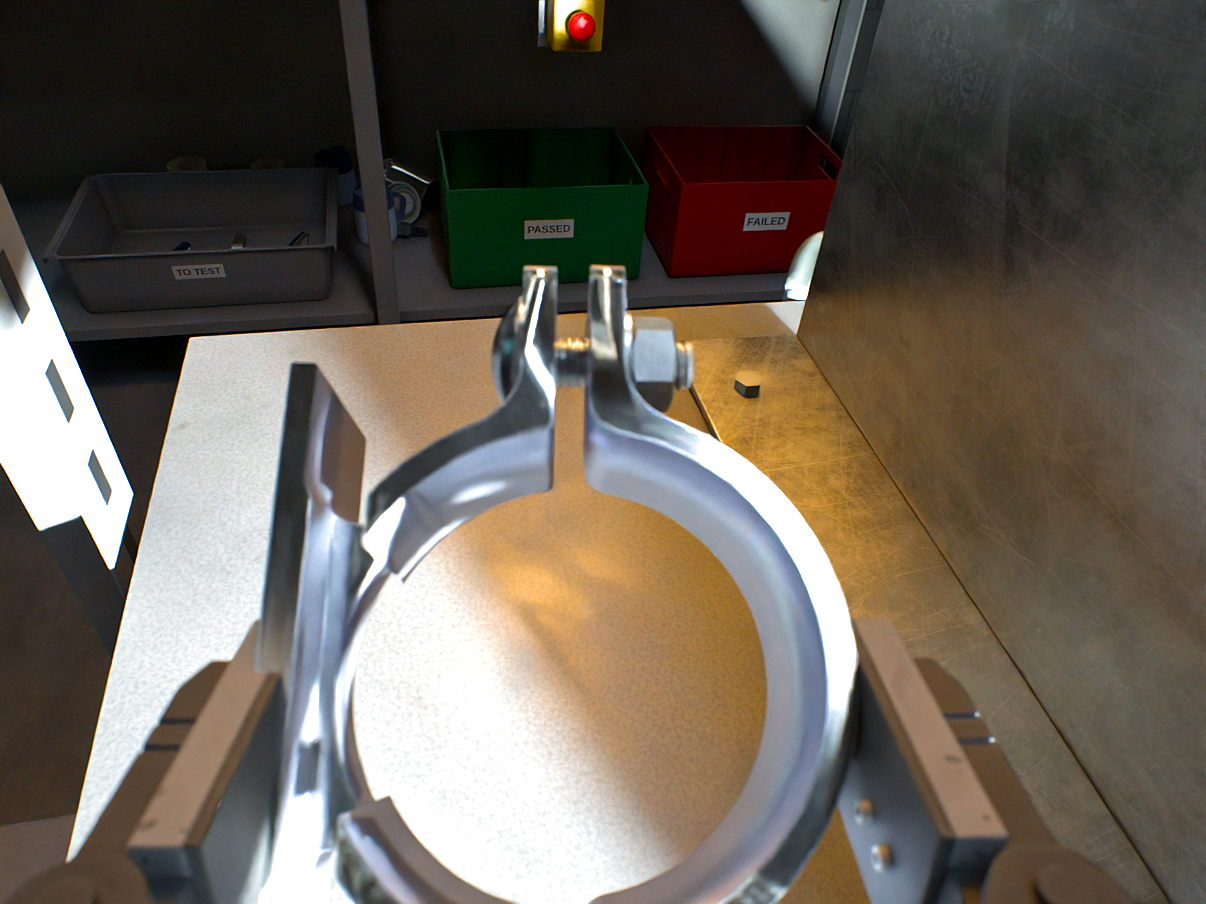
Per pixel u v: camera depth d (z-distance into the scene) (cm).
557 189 163.7
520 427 10.8
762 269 187.2
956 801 8.2
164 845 7.5
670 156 195.8
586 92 208.7
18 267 24.3
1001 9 26.0
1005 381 27.5
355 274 175.9
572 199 165.9
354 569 11.1
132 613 27.8
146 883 7.1
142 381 176.2
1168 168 20.8
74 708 120.8
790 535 10.6
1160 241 21.3
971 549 30.2
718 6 201.5
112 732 24.7
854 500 33.7
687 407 38.1
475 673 27.1
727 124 222.4
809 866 23.3
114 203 177.0
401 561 12.2
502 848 23.1
